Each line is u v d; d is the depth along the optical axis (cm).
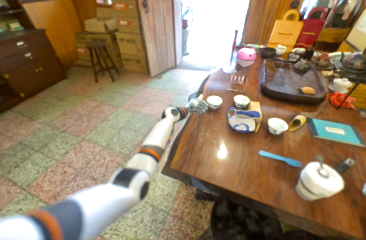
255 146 71.1
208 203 123.8
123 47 269.3
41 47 230.5
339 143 71.8
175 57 295.6
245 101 91.3
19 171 146.1
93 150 162.8
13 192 131.9
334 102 91.1
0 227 18.6
